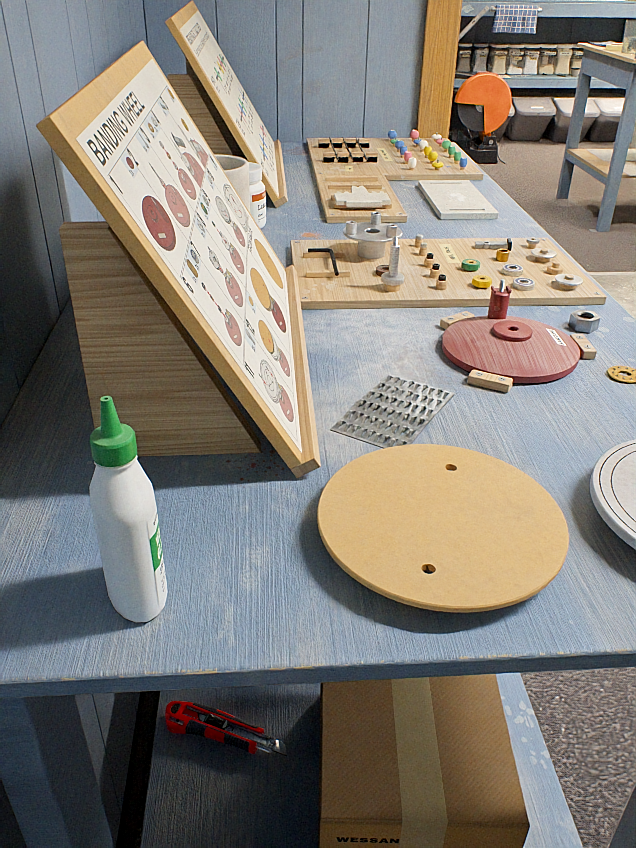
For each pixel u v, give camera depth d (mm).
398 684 904
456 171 1471
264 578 529
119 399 620
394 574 507
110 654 471
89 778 695
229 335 598
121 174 536
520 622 498
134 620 488
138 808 1281
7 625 490
